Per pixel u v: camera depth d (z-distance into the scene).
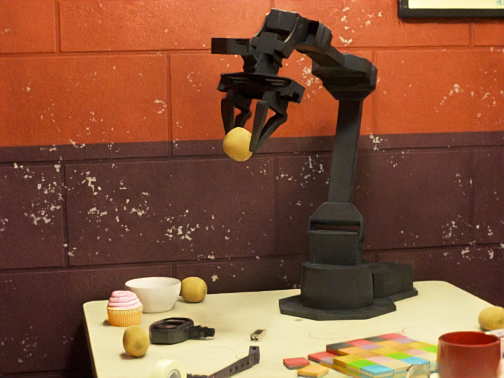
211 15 2.040
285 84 1.596
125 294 1.840
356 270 1.882
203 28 2.040
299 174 2.109
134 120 2.034
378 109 2.125
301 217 2.119
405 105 2.135
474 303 1.951
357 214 1.910
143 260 2.068
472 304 1.943
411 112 2.139
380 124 2.129
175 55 2.035
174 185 2.063
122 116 2.029
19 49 1.978
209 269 2.095
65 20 1.988
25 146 2.000
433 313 1.879
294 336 1.739
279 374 1.522
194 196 2.073
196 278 2.002
